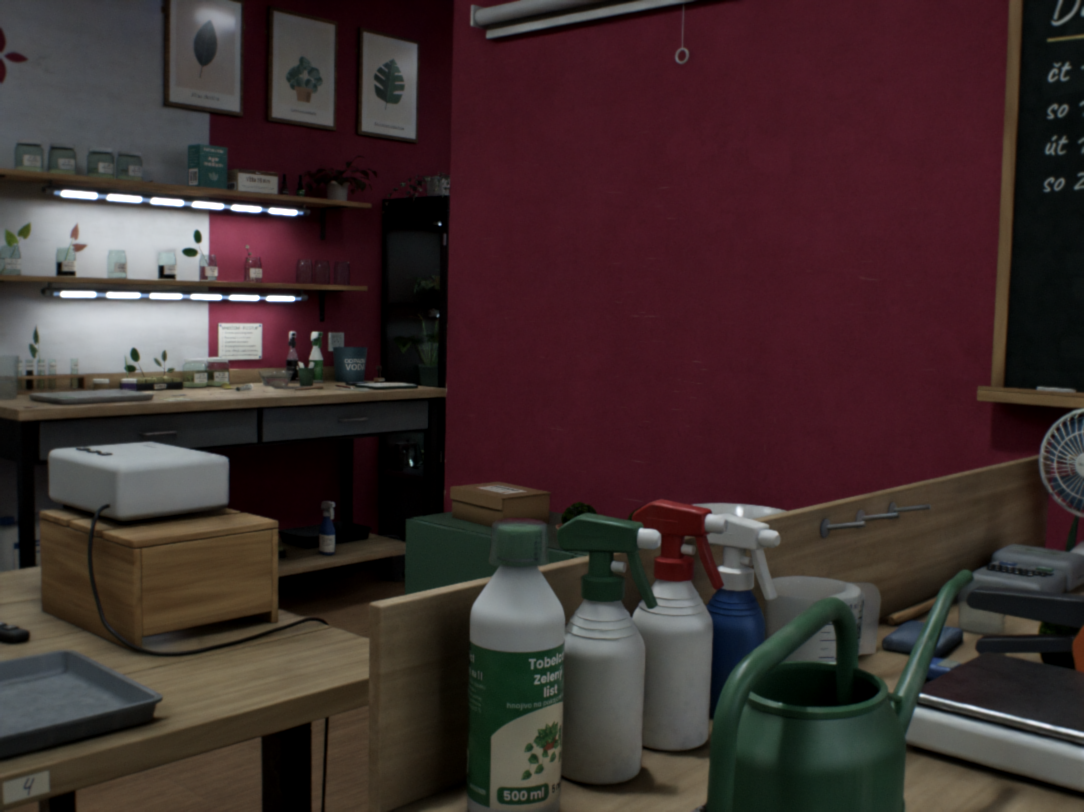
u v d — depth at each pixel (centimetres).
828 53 247.2
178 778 303.4
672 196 276.5
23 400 387.1
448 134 565.7
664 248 278.8
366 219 532.8
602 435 294.6
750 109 260.9
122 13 437.7
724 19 264.2
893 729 70.1
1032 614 116.6
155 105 451.1
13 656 158.9
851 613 74.5
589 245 294.4
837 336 249.4
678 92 273.8
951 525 159.8
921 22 233.0
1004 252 222.3
